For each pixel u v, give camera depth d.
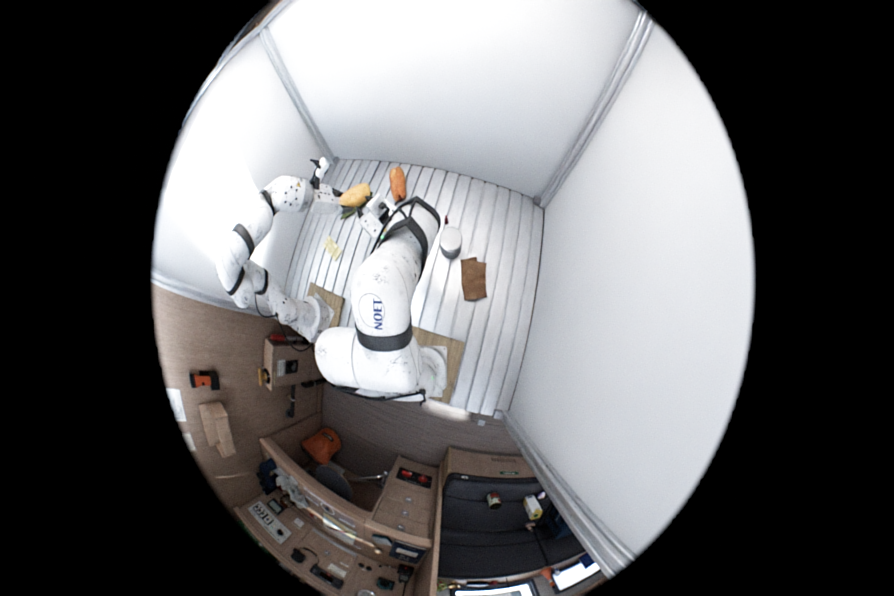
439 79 0.414
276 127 0.389
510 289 0.744
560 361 0.432
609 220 0.323
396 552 0.377
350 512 0.457
